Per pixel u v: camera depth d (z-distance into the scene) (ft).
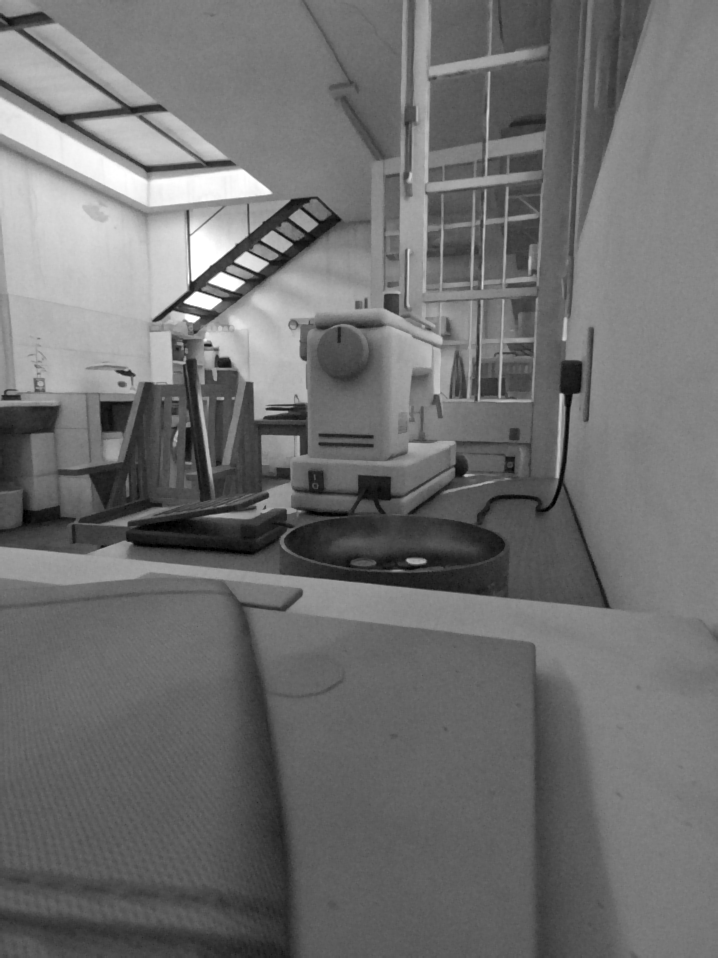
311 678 0.484
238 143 13.291
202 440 6.753
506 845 0.306
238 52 9.792
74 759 0.354
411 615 0.709
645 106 1.354
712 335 0.760
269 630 0.583
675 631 0.665
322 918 0.264
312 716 0.427
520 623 0.686
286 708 0.438
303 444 12.245
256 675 0.478
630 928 0.296
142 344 18.487
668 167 1.074
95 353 16.532
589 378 2.326
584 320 2.755
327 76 10.504
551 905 0.308
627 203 1.560
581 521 2.463
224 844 0.294
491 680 0.482
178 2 8.574
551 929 0.294
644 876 0.327
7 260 13.723
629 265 1.475
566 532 2.315
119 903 0.257
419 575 1.129
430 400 3.392
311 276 19.870
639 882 0.323
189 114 11.944
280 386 20.726
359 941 0.253
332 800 0.339
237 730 0.395
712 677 0.557
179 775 0.343
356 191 16.355
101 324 16.715
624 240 1.582
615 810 0.378
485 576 1.198
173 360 18.847
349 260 19.410
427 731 0.409
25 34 10.930
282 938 0.248
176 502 10.777
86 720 0.396
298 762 0.374
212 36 9.367
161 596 0.632
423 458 2.764
